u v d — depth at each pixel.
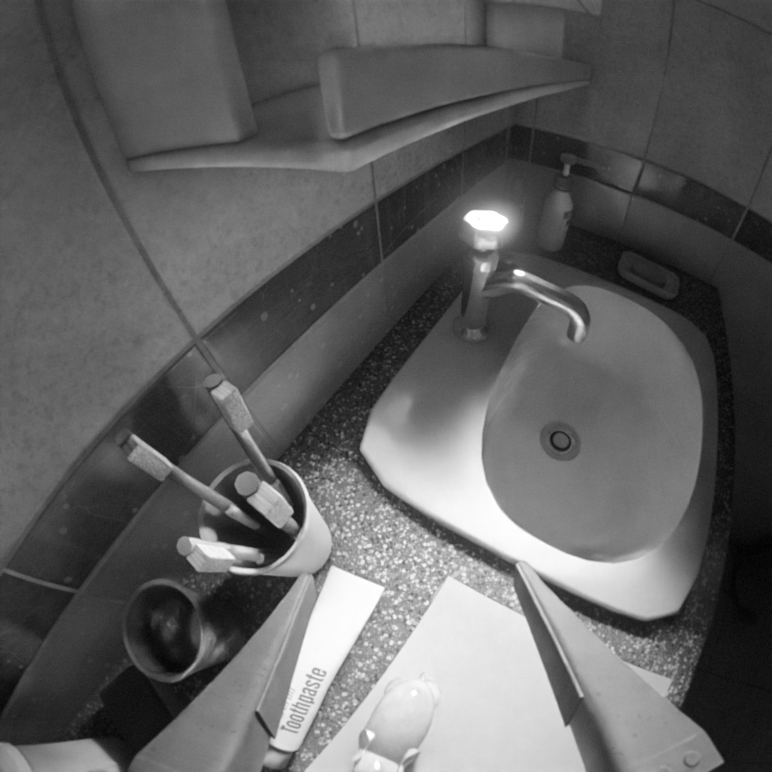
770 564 0.573
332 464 0.323
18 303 0.095
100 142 0.096
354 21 0.158
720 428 0.296
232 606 0.240
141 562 0.213
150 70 0.062
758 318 0.413
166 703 0.174
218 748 0.050
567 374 0.508
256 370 0.256
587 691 0.062
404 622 0.235
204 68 0.056
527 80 0.118
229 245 0.186
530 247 0.519
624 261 0.481
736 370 0.509
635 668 0.181
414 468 0.302
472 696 0.193
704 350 0.351
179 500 0.232
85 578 0.166
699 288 0.446
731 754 0.316
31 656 0.120
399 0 0.170
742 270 0.389
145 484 0.198
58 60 0.056
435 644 0.221
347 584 0.252
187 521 0.248
